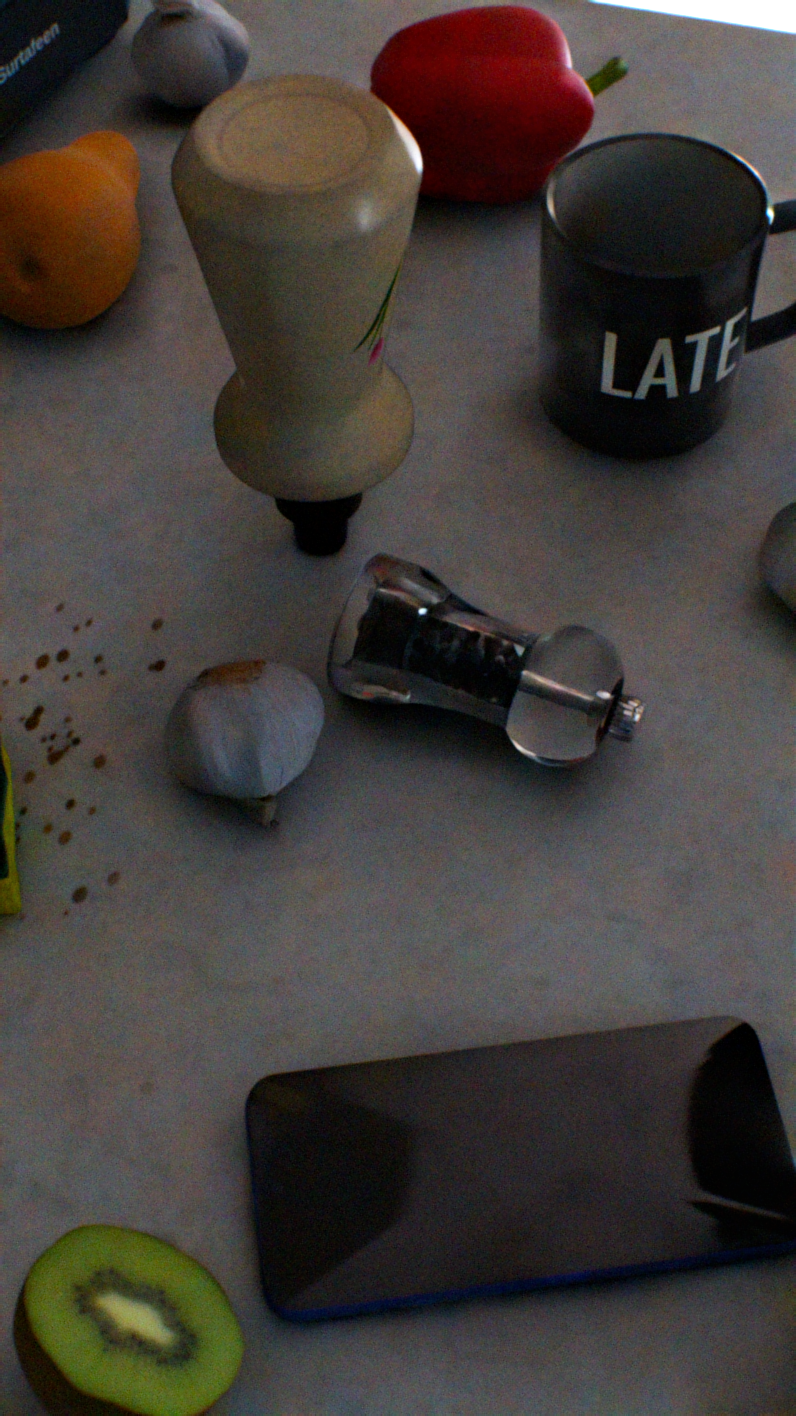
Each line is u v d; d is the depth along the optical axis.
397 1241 0.529
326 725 0.648
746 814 0.623
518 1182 0.538
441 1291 0.521
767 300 0.775
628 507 0.707
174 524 0.705
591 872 0.611
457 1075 0.559
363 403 0.626
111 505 0.712
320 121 0.569
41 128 0.852
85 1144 0.557
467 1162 0.542
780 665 0.661
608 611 0.677
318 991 0.586
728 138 0.840
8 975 0.592
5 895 0.594
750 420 0.733
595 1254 0.525
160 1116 0.562
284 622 0.676
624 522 0.702
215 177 0.550
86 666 0.665
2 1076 0.571
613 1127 0.548
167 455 0.727
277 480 0.632
